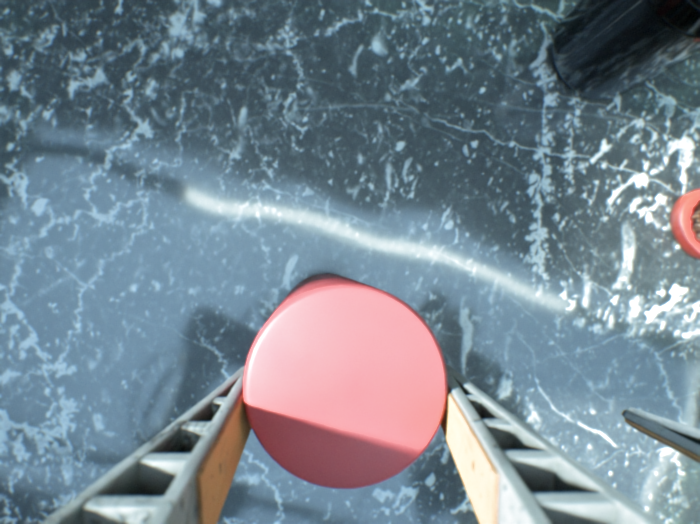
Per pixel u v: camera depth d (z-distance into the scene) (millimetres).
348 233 339
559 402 346
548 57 347
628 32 269
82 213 330
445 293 342
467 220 344
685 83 353
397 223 341
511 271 345
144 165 332
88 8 331
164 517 80
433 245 342
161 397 332
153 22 333
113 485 91
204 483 97
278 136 337
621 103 350
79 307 329
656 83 351
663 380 350
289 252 337
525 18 347
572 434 347
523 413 345
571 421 347
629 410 166
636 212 350
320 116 339
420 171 342
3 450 326
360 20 340
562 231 347
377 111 341
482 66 345
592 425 347
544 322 346
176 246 333
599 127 349
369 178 340
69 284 329
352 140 340
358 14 340
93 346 330
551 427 346
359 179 340
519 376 345
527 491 86
